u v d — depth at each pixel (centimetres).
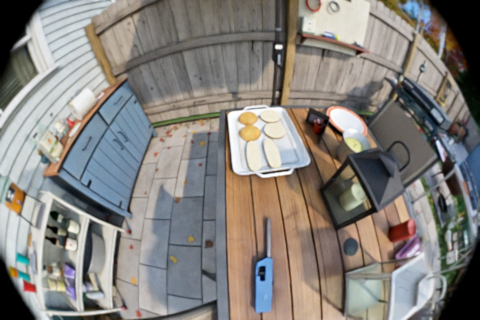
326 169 52.5
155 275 88.9
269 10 89.2
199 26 101.2
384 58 101.0
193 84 156.5
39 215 30.4
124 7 61.1
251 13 92.8
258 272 34.1
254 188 51.0
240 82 159.0
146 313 66.7
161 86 152.2
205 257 98.8
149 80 142.2
